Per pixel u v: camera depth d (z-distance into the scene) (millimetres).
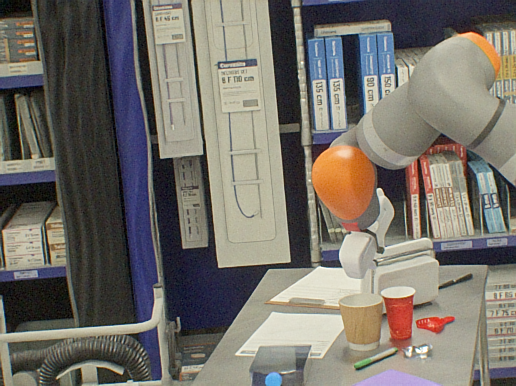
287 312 3400
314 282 3614
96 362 3614
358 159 2773
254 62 4571
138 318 4676
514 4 5102
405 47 5134
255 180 4665
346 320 3075
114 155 4552
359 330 3066
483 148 2480
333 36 4567
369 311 3049
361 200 2796
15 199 5260
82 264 4624
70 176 4533
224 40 4558
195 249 5309
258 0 4531
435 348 3062
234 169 4664
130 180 4552
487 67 2500
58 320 5143
